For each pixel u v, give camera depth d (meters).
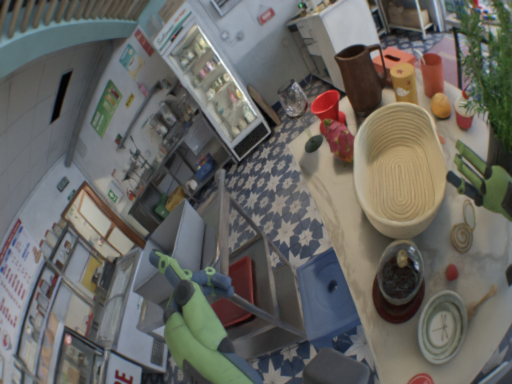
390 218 0.311
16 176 0.934
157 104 2.721
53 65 1.013
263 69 2.706
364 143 0.405
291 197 1.683
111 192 3.227
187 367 0.109
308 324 0.575
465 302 0.130
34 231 1.459
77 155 2.770
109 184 3.157
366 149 0.406
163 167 2.647
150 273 0.727
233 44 2.462
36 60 0.641
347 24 1.362
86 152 2.802
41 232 1.619
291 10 2.265
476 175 0.130
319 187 0.504
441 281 0.185
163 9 1.638
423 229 0.232
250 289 0.792
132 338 1.265
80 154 2.765
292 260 1.310
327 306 0.570
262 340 0.937
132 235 3.897
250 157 2.696
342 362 0.055
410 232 0.232
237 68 2.653
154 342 1.457
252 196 2.109
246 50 2.532
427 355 0.135
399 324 0.208
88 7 0.852
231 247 1.853
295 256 1.312
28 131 0.996
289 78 2.815
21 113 0.710
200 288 0.161
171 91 2.617
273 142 2.489
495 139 0.108
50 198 2.007
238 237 1.869
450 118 0.283
